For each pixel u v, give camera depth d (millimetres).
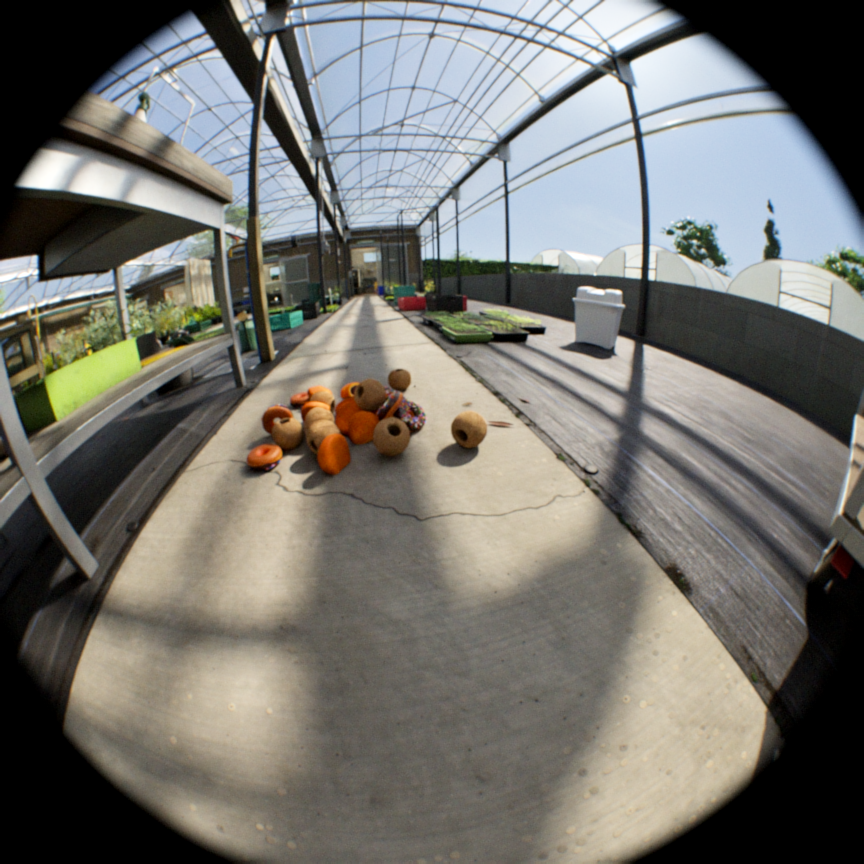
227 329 1053
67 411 321
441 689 233
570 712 189
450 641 287
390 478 578
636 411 819
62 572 231
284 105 1613
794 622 142
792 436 590
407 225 11496
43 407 264
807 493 343
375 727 192
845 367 497
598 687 207
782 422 696
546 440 685
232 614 293
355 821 93
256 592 332
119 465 593
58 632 130
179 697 165
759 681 112
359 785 132
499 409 856
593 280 2814
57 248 320
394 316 3244
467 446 651
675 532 382
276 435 648
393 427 630
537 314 3374
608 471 558
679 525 393
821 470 388
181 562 353
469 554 406
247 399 1026
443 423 786
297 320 3167
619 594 310
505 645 276
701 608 248
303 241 10818
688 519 401
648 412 811
